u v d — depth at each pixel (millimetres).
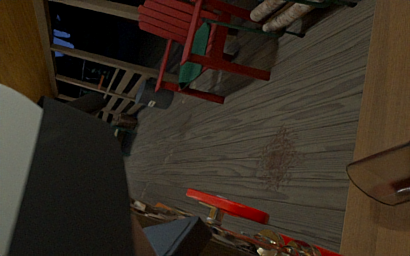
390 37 271
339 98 1175
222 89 2288
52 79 5241
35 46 3586
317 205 1115
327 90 1247
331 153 1128
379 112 259
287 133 1410
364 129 268
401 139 234
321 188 1122
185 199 2312
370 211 240
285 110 1473
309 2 1269
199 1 1852
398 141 236
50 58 4243
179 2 1967
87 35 8512
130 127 5660
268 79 1695
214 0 1883
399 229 216
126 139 6249
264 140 1563
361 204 249
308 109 1320
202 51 1943
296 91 1437
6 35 2584
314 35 1439
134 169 4504
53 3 9487
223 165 1901
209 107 2426
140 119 5359
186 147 2649
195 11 1872
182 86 2157
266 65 1778
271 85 1660
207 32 1959
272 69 1701
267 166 1470
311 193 1160
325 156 1150
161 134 3620
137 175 4181
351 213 255
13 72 3179
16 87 3513
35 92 4612
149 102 3735
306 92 1367
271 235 198
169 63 4476
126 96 4824
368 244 233
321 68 1322
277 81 1616
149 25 2347
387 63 266
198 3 1861
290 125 1402
